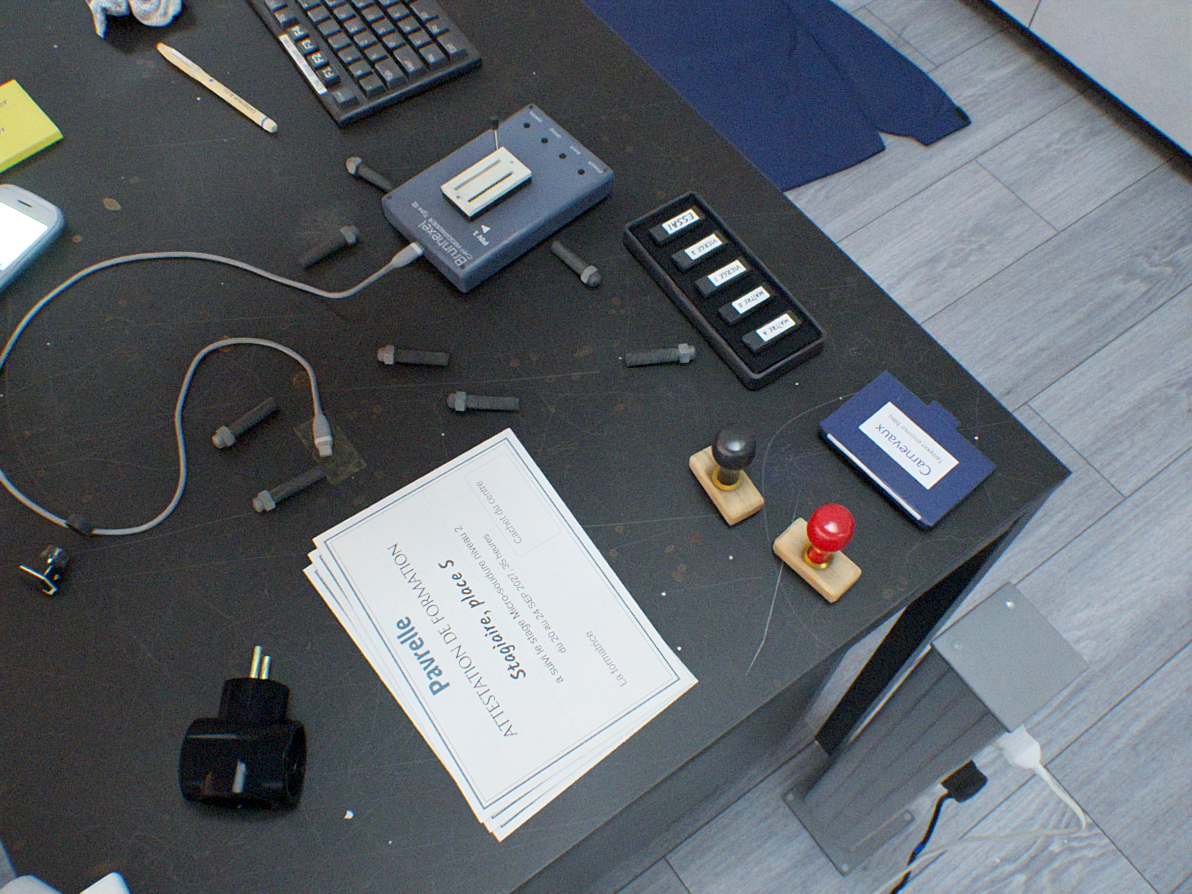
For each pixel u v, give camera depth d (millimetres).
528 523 714
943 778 960
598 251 822
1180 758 1372
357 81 885
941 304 1703
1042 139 1866
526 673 667
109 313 796
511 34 933
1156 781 1358
